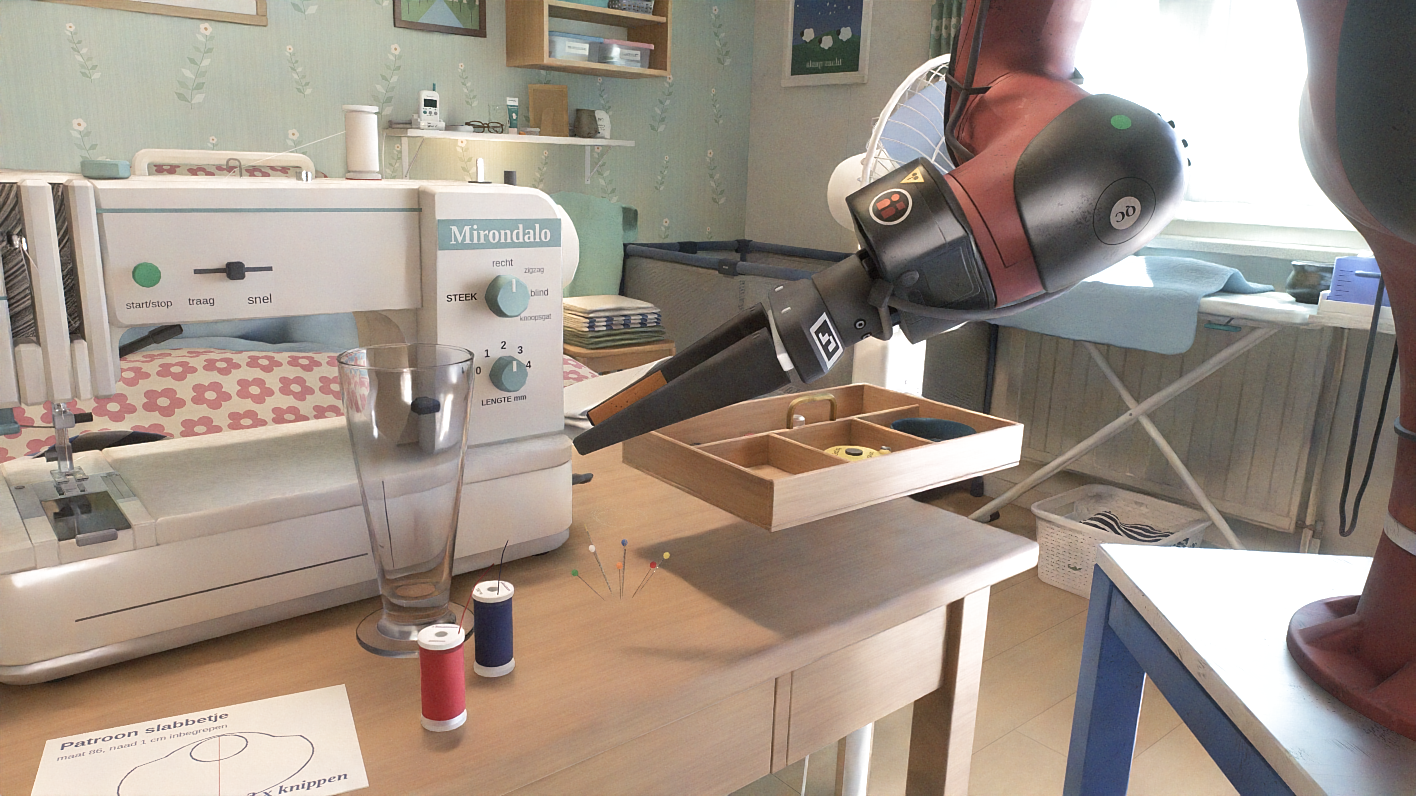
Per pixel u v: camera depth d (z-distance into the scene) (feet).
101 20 8.056
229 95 8.782
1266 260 8.230
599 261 11.316
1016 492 8.929
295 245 2.053
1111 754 2.462
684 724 2.097
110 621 1.853
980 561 2.586
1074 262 1.741
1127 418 8.017
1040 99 1.859
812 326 1.714
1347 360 7.862
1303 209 8.004
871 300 1.717
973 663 2.791
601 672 1.956
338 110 9.419
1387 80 1.127
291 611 2.086
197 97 8.621
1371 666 1.793
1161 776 5.735
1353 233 7.804
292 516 2.042
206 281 1.954
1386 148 1.168
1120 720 2.439
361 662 1.962
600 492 3.020
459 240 2.246
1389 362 7.642
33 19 7.766
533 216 2.359
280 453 2.306
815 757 5.801
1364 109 1.172
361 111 2.311
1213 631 1.994
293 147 9.222
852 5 11.225
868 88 11.239
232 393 5.466
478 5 10.080
